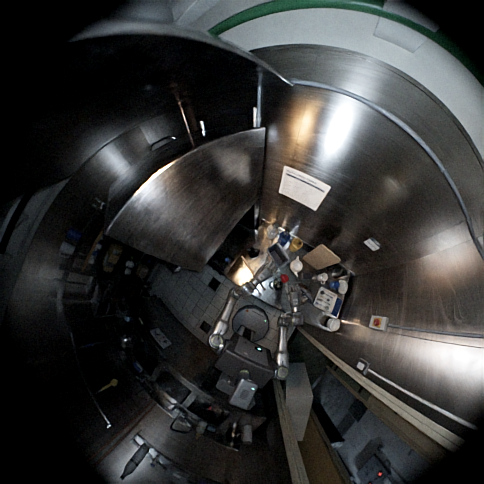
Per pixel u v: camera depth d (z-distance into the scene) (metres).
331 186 0.438
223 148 0.250
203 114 0.306
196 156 0.196
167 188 0.180
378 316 0.389
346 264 0.879
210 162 0.249
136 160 0.624
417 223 0.194
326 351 0.629
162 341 0.669
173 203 0.220
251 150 0.364
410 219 0.220
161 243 0.235
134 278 1.315
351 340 0.497
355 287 0.829
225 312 0.664
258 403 0.501
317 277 0.960
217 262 0.978
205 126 0.389
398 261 0.410
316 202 0.579
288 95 0.162
